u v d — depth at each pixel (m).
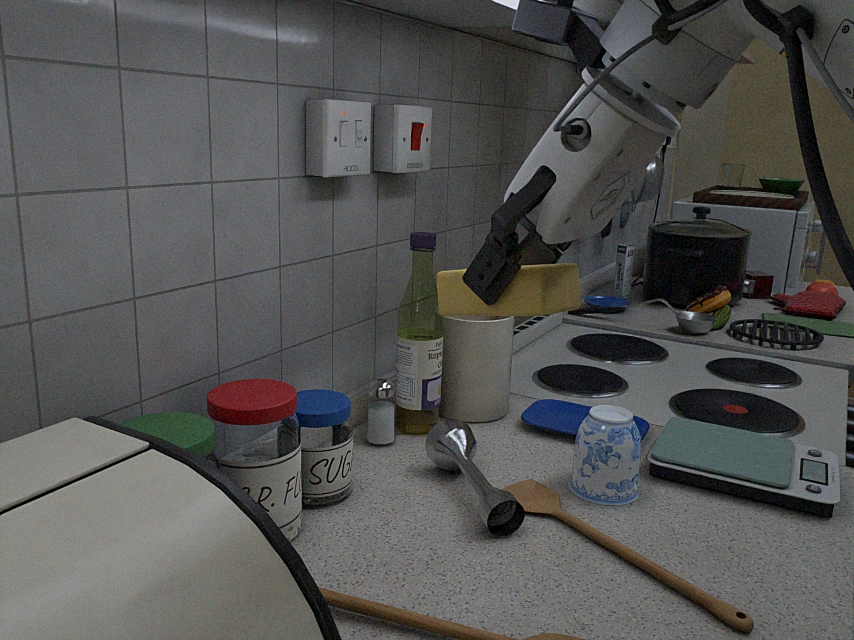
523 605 0.649
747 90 3.422
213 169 0.728
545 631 0.616
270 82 0.779
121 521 0.439
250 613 0.437
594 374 1.275
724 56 0.435
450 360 1.032
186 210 0.706
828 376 1.334
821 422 1.116
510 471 0.902
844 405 1.191
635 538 0.763
